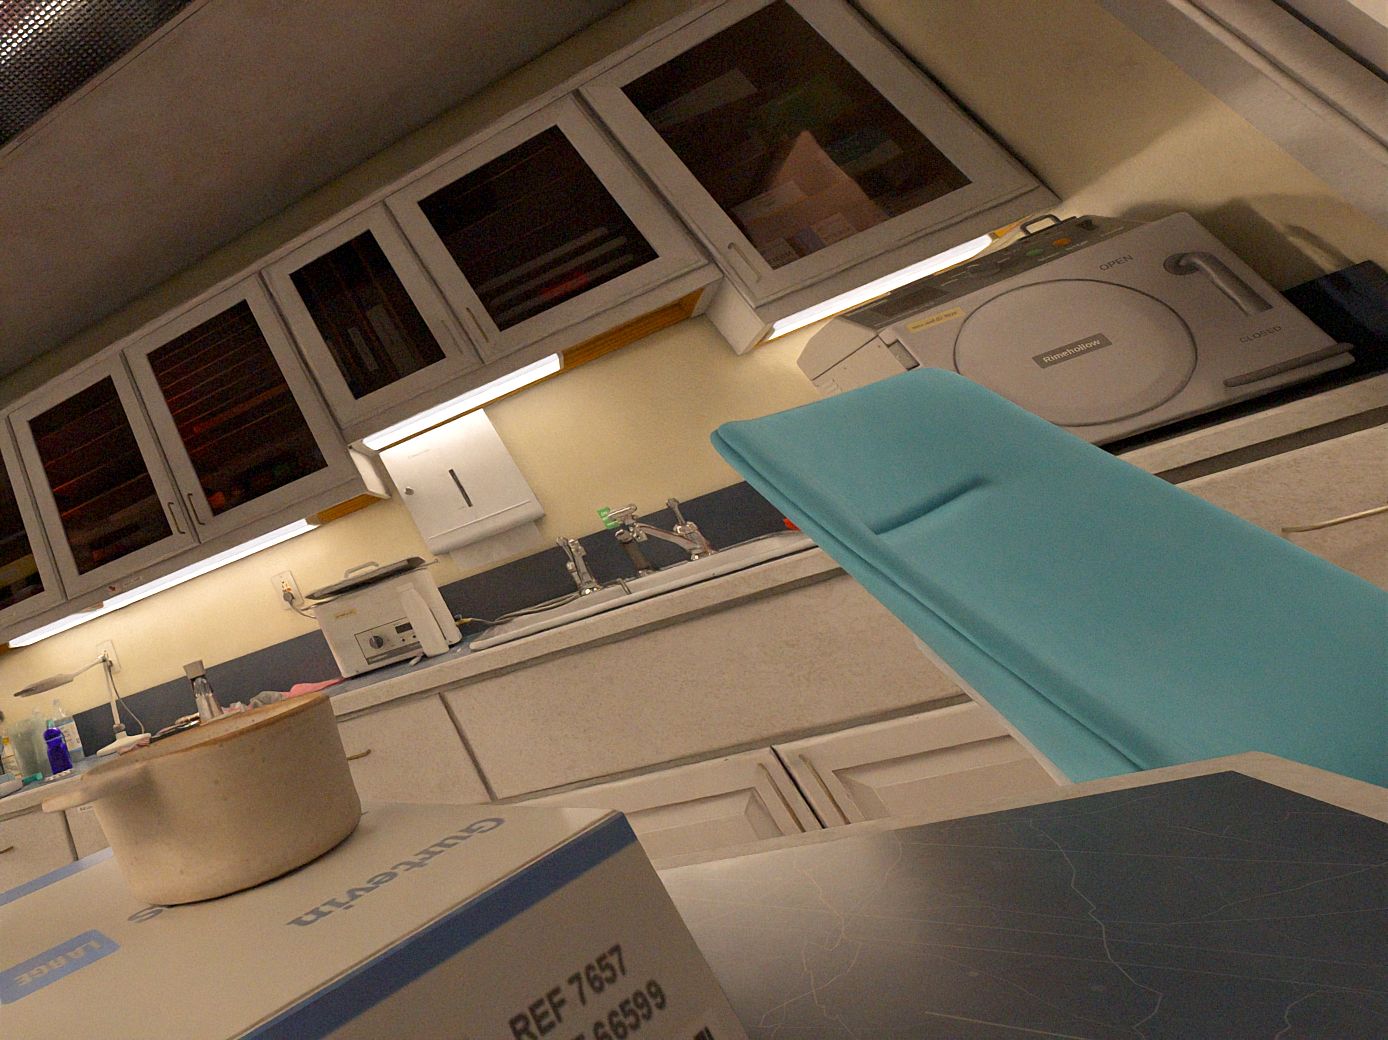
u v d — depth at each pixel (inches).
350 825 9.07
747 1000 8.31
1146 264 45.68
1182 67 42.75
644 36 70.85
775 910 9.85
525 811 7.90
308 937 6.55
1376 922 6.54
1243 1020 6.06
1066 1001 6.84
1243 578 23.38
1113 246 46.50
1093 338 45.99
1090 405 45.64
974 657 18.75
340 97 83.33
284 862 8.44
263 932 7.04
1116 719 17.00
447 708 59.62
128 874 9.24
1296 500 38.26
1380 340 41.16
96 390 102.77
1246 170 43.36
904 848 10.27
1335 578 22.78
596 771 53.51
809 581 50.16
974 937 8.07
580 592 73.06
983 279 51.83
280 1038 5.35
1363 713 20.78
